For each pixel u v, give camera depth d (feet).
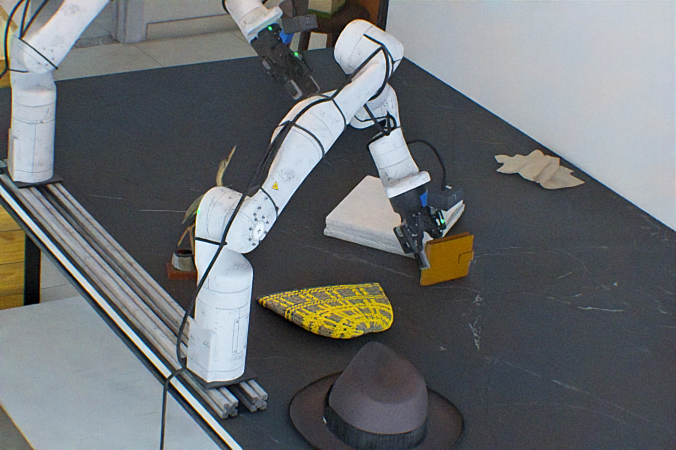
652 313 11.166
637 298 11.339
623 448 9.642
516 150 13.403
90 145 12.675
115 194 11.967
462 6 14.191
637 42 12.403
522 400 10.021
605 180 12.958
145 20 22.572
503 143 13.503
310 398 9.804
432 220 11.178
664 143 12.320
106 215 11.658
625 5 12.451
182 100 13.634
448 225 11.851
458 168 12.971
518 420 9.816
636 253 11.957
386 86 10.564
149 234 11.468
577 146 13.186
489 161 13.152
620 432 9.796
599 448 9.621
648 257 11.919
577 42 12.993
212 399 9.620
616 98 12.704
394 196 11.029
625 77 12.579
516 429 9.726
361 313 10.529
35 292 14.781
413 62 14.935
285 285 11.017
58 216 11.346
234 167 12.576
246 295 9.500
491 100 14.049
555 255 11.800
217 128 13.195
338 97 9.672
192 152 12.743
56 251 11.170
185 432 12.989
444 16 14.432
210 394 9.598
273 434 9.436
